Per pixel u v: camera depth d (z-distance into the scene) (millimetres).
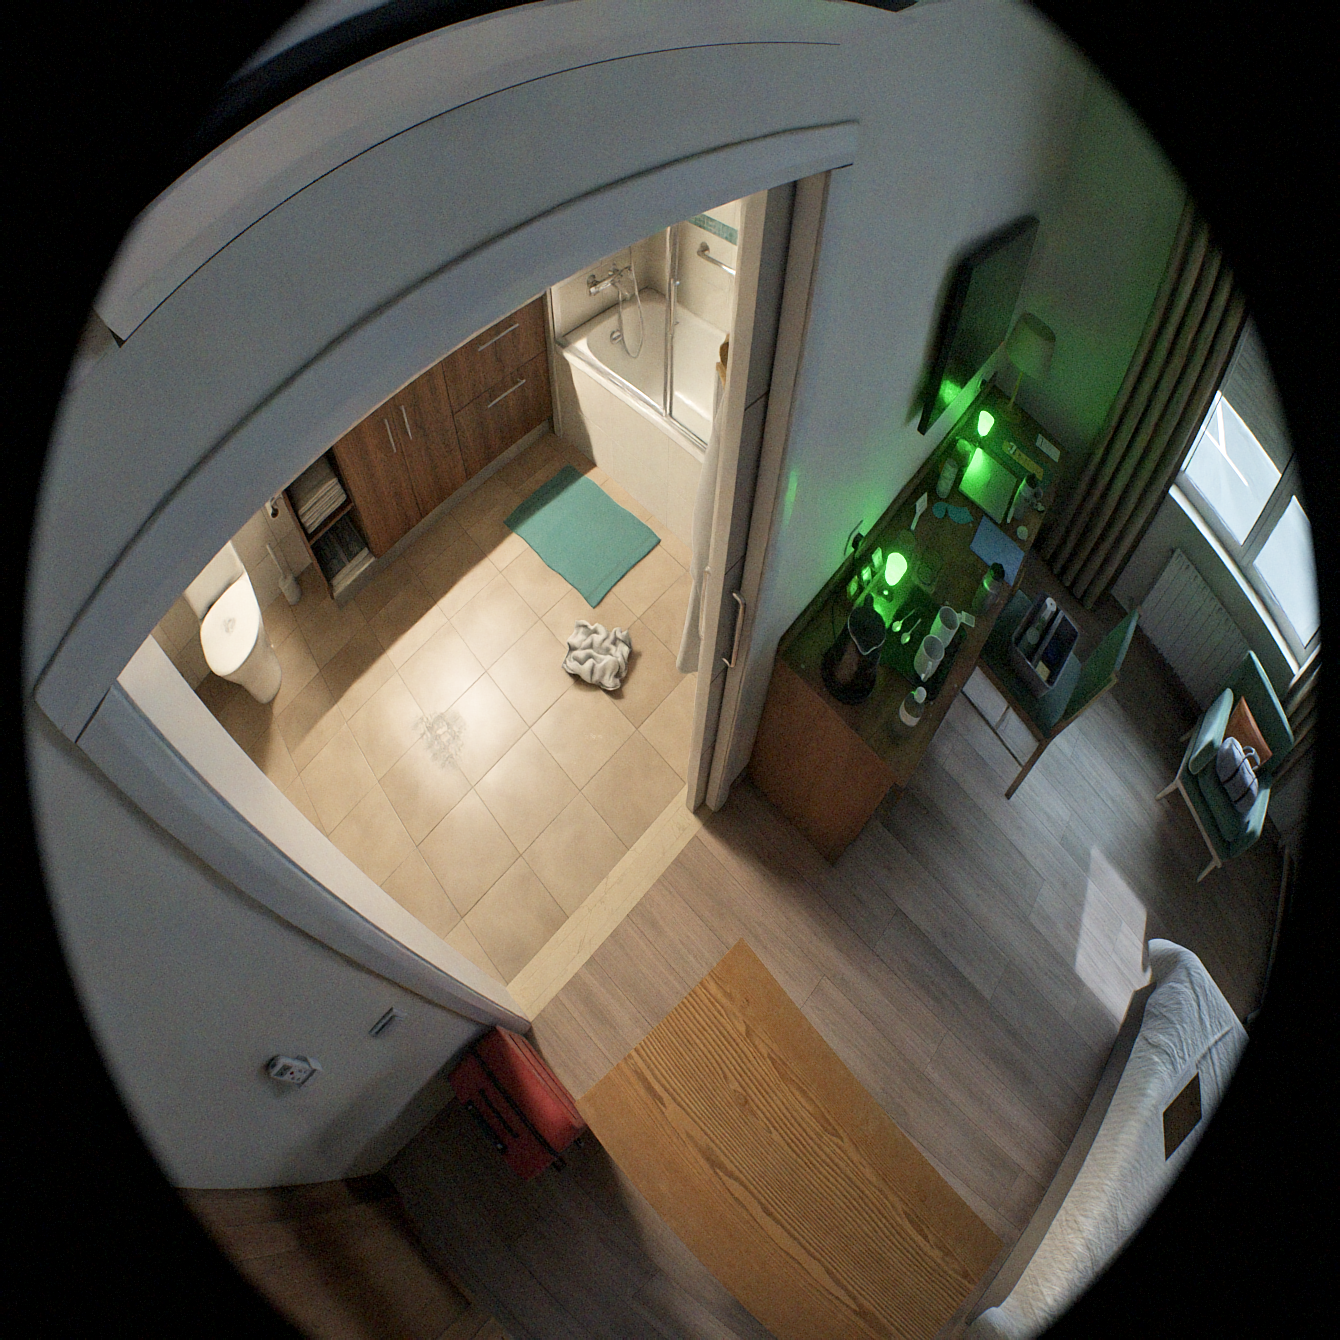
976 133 1003
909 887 2347
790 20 332
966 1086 1956
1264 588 1954
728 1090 1163
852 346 1140
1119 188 1697
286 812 735
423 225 386
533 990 2142
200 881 508
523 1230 1707
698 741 2032
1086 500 2699
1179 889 2250
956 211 1168
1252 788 1839
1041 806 2497
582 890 2326
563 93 395
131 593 309
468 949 2194
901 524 2179
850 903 2321
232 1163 804
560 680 2728
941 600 2031
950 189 1073
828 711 1850
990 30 755
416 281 414
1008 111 1059
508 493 3219
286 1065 799
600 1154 1873
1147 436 2159
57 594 244
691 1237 1007
